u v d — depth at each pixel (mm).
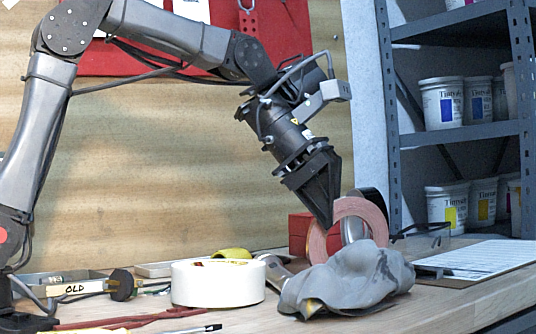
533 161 1076
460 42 1642
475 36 1650
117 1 863
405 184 1542
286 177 864
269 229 1317
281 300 728
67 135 1209
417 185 1556
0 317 773
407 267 714
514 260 778
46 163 867
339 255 740
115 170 1229
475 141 1663
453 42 1631
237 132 1327
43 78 819
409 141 1444
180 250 1246
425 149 1584
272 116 894
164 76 1292
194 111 1302
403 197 1534
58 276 1030
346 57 1455
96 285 966
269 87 928
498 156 1666
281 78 882
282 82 882
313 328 651
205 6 1297
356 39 1552
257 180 1325
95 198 1207
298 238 1173
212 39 890
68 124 1213
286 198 1342
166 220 1246
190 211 1265
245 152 1326
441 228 995
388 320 629
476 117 1460
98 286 967
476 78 1464
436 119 1432
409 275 709
